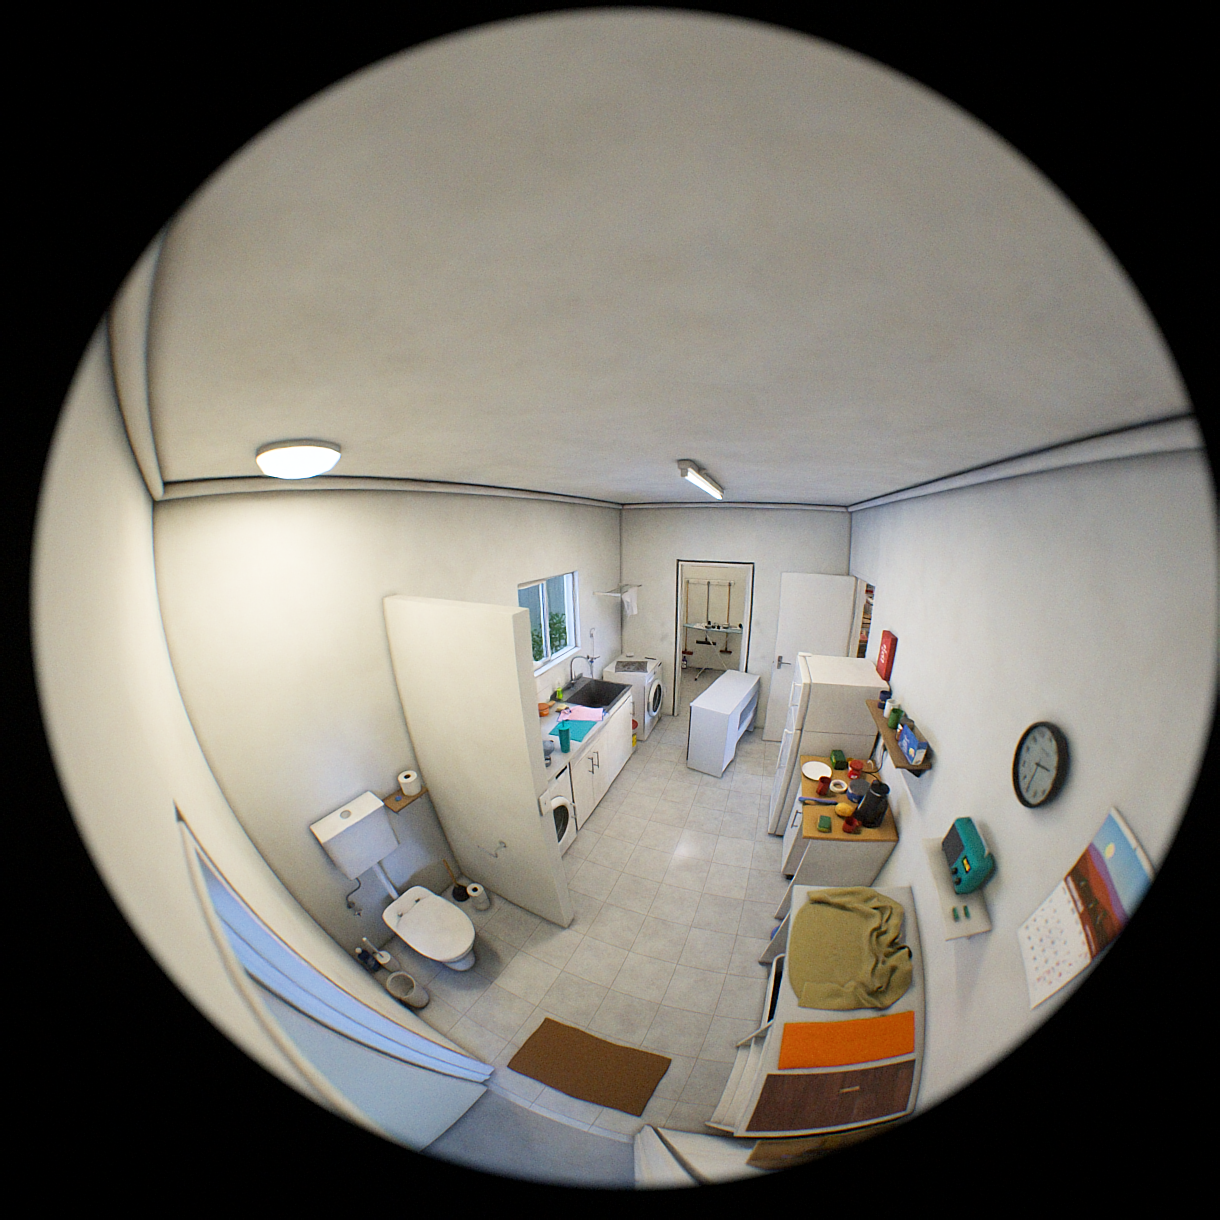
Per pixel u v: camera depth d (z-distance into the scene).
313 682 1.164
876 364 0.440
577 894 1.881
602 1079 0.555
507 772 1.383
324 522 1.189
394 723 1.584
